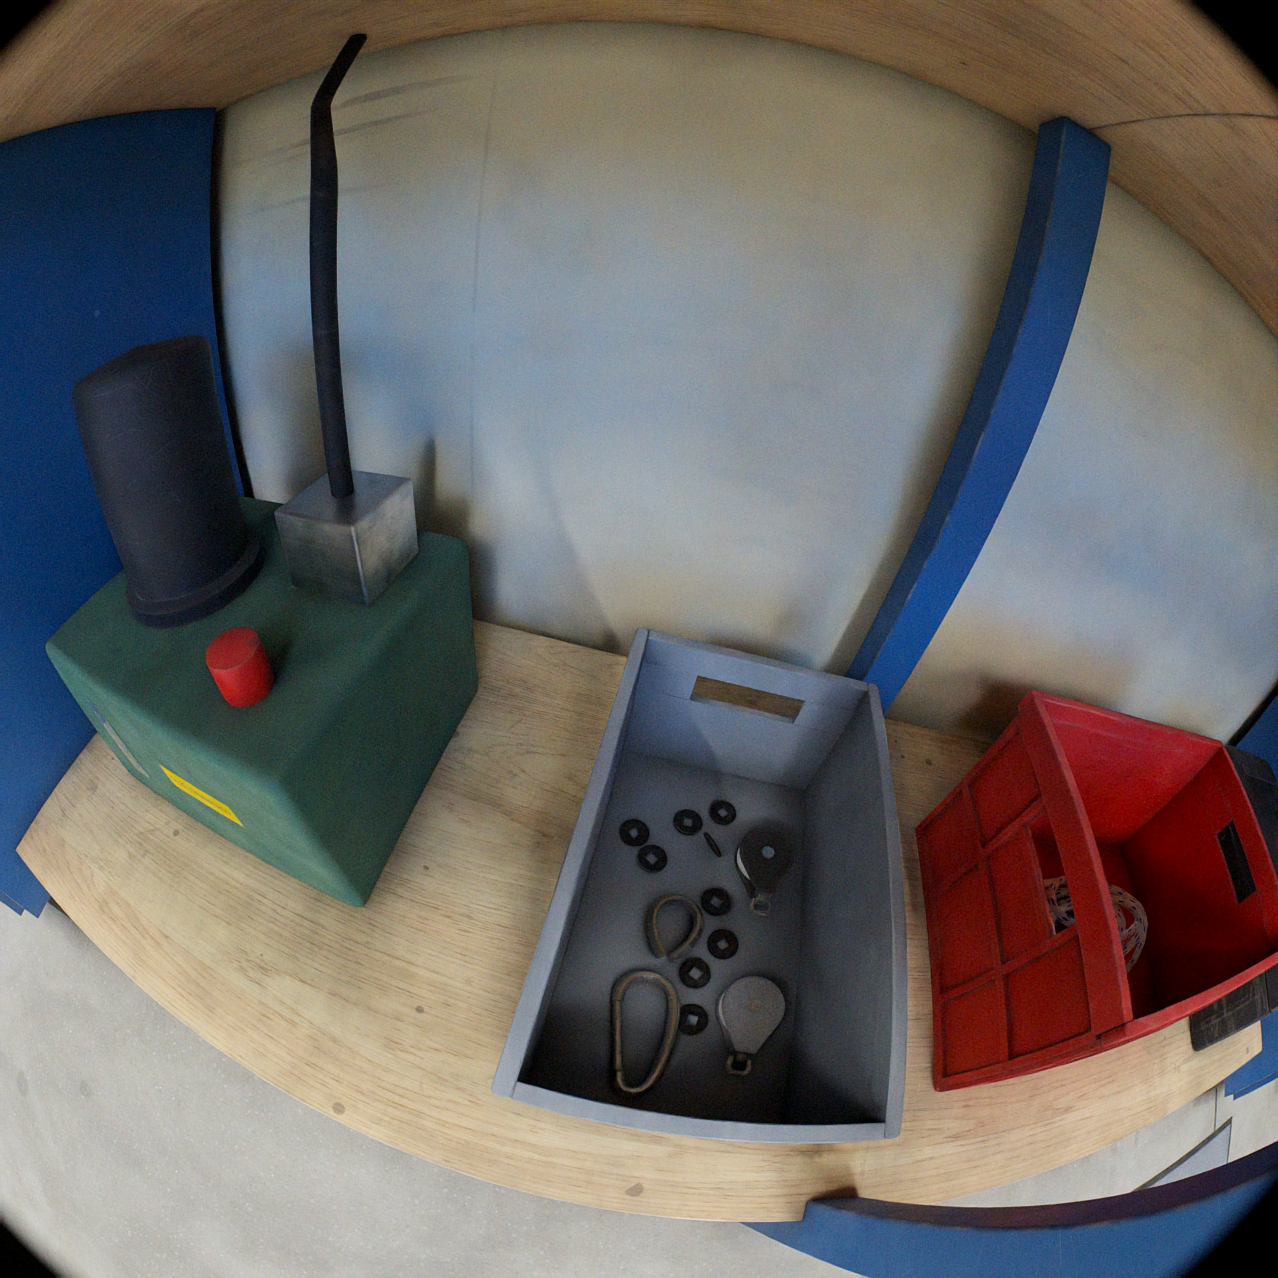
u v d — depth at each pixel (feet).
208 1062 1.065
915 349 1.286
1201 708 1.678
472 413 1.744
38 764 1.088
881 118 0.855
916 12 0.397
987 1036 0.890
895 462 1.529
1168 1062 0.745
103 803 1.214
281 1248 0.587
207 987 0.936
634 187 1.168
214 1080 1.022
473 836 1.489
